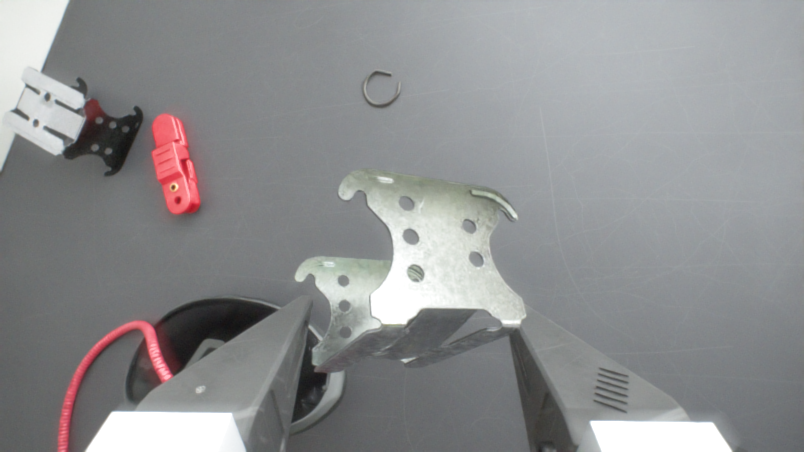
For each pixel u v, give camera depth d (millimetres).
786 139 202
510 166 232
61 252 306
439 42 248
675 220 210
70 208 307
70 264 303
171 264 282
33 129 262
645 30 221
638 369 209
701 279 206
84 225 302
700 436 71
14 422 304
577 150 224
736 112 208
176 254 281
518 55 236
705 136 210
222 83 283
